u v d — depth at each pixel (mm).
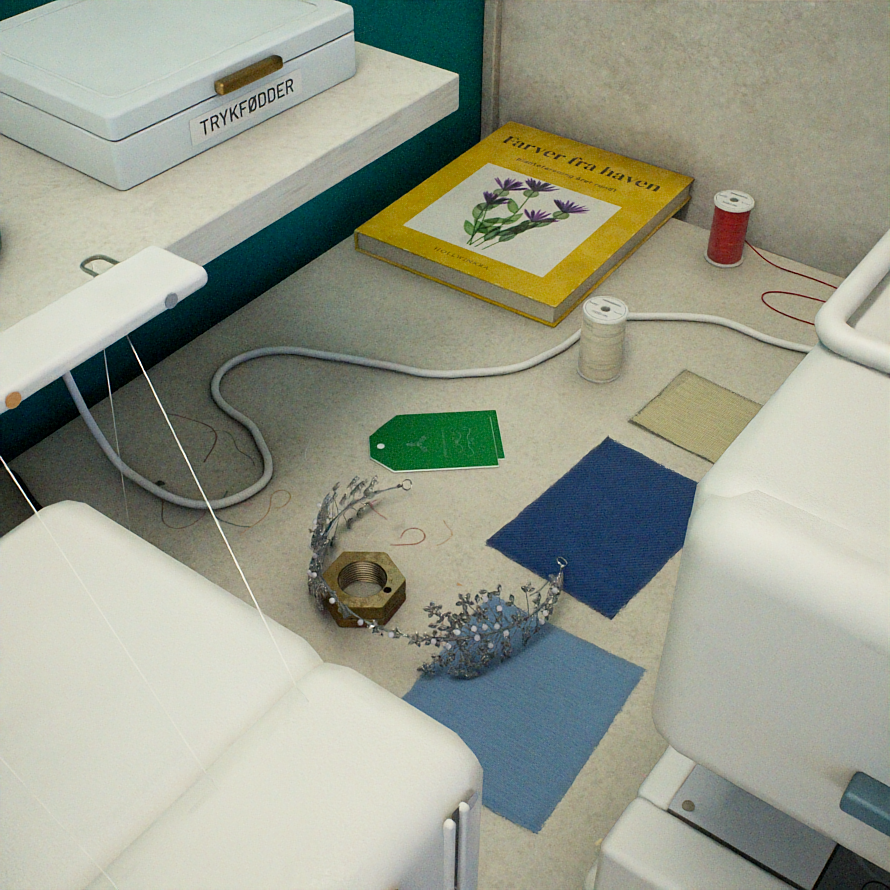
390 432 866
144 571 395
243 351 940
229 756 345
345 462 845
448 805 339
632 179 1104
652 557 775
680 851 526
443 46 1105
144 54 613
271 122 644
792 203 1061
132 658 368
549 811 638
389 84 680
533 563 770
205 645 372
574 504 811
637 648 723
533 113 1178
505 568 771
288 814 328
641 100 1098
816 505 388
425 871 337
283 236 1026
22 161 611
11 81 598
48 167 607
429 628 733
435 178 1103
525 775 655
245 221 591
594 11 1078
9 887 312
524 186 1093
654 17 1046
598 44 1093
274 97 642
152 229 563
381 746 345
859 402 426
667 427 873
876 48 944
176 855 319
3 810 328
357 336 956
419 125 679
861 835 417
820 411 422
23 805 330
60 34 632
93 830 324
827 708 393
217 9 658
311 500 816
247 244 992
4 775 337
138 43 624
